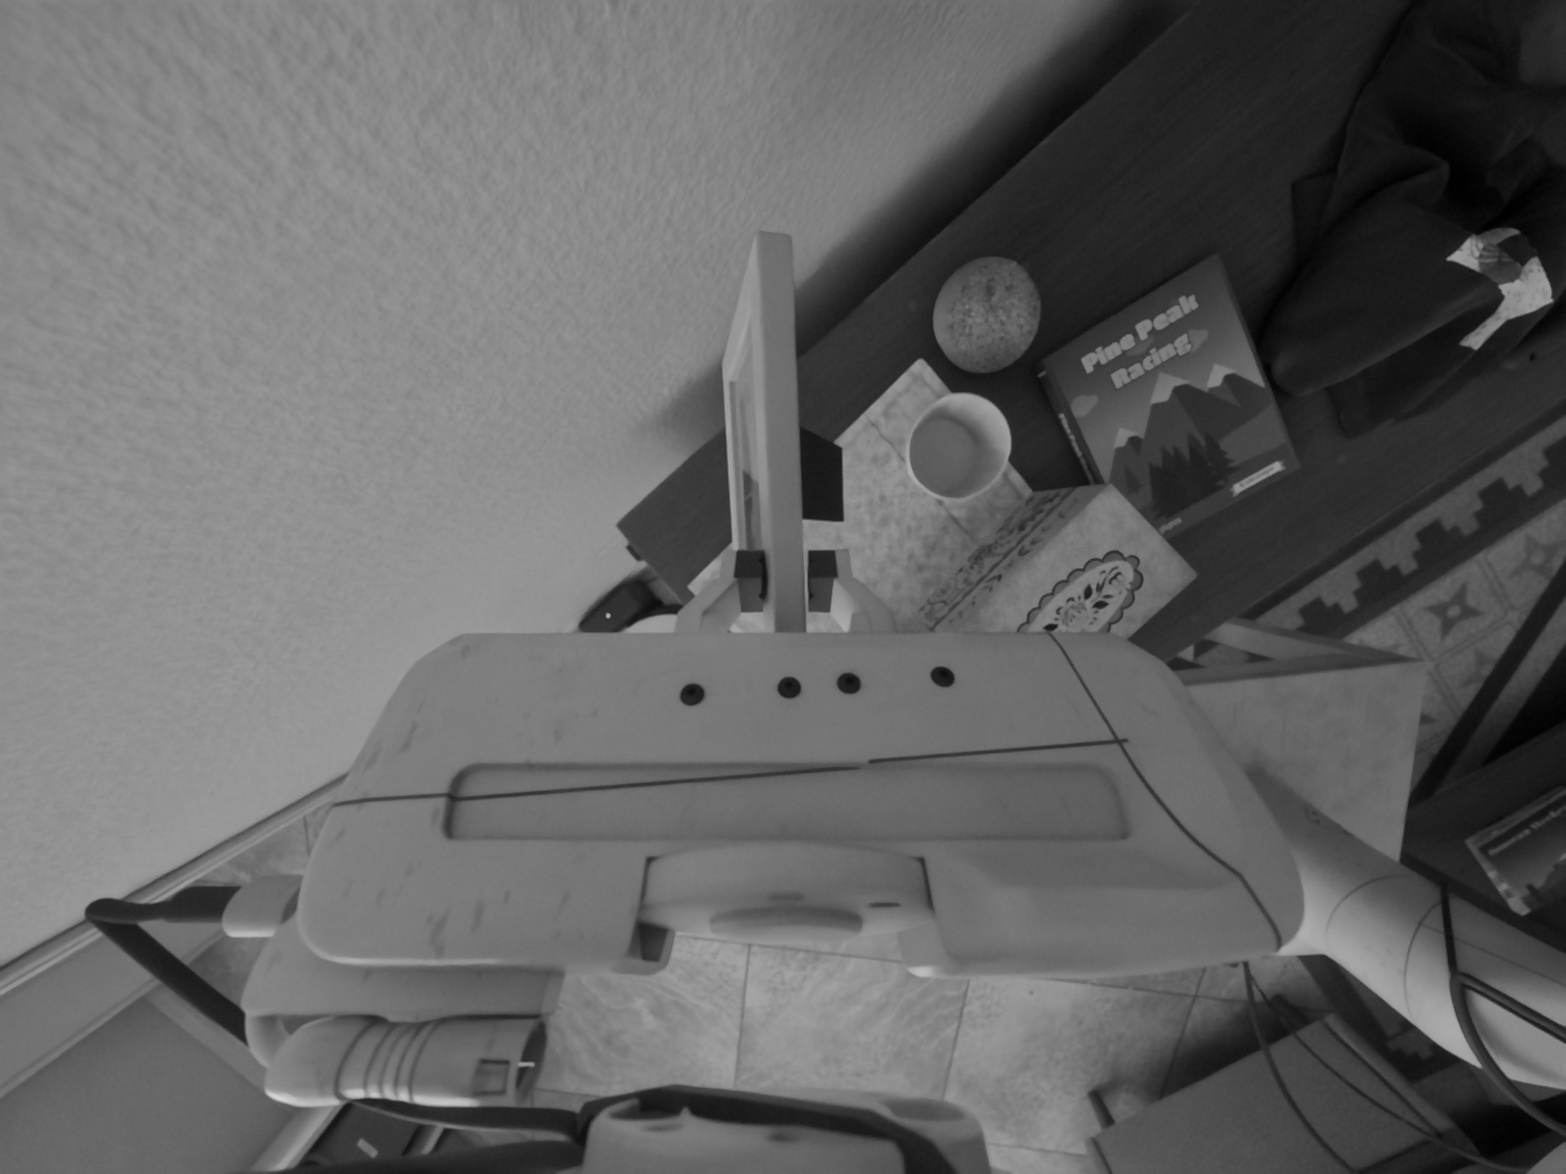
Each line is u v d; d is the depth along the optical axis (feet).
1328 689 1.700
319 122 0.356
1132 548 0.901
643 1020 4.212
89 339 0.368
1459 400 1.115
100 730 0.769
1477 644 3.281
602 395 0.982
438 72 0.379
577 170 0.530
